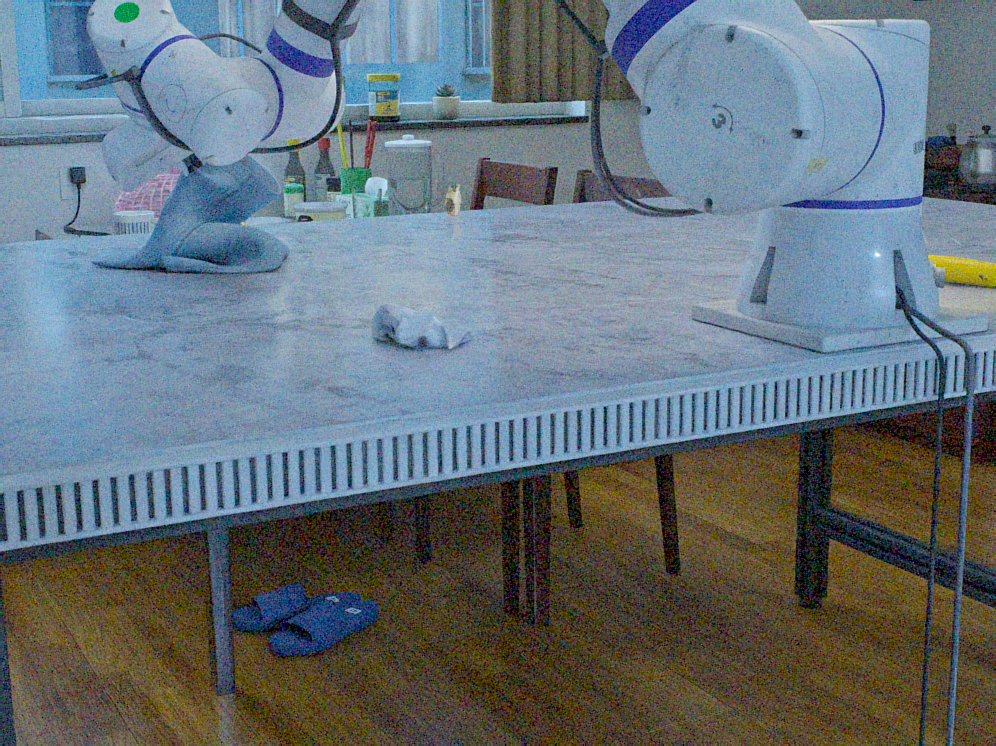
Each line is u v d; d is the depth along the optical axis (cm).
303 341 143.0
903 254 139.1
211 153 163.6
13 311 162.0
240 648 290.9
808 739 249.5
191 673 279.4
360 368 130.4
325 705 265.0
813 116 117.5
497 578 327.9
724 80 120.1
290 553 345.9
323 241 218.7
